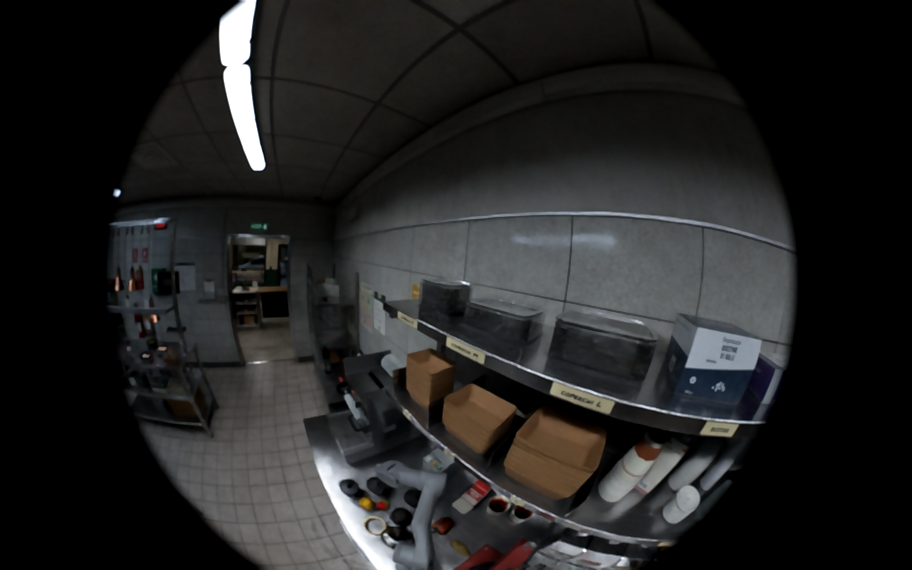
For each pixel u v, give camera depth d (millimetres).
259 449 789
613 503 133
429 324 455
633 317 357
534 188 563
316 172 1512
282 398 1651
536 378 259
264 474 570
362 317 1696
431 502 249
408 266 1088
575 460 247
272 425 1174
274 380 1902
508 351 336
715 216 156
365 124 892
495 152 662
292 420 1394
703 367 98
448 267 853
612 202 391
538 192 554
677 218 252
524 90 482
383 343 1369
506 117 607
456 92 652
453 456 390
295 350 2540
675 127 180
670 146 218
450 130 774
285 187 1764
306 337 2688
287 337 3272
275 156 1019
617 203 380
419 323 475
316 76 414
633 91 235
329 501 664
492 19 229
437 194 913
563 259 506
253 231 1899
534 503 217
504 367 302
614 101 301
